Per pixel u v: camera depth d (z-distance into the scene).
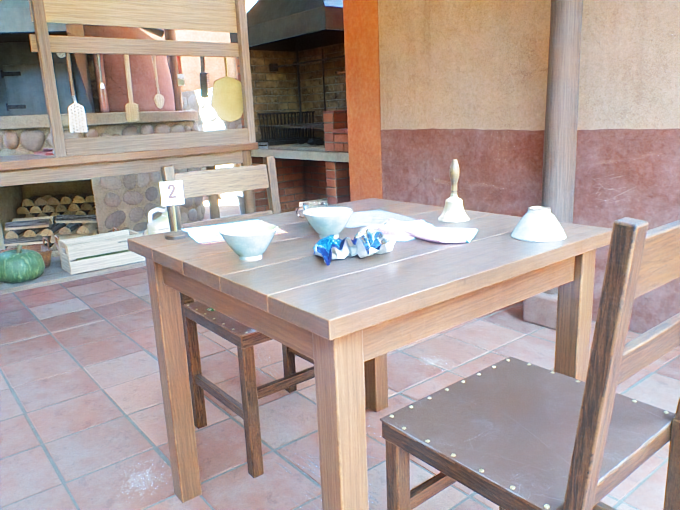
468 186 3.267
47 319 3.187
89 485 1.712
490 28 2.977
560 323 1.407
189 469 1.606
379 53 3.629
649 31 2.393
